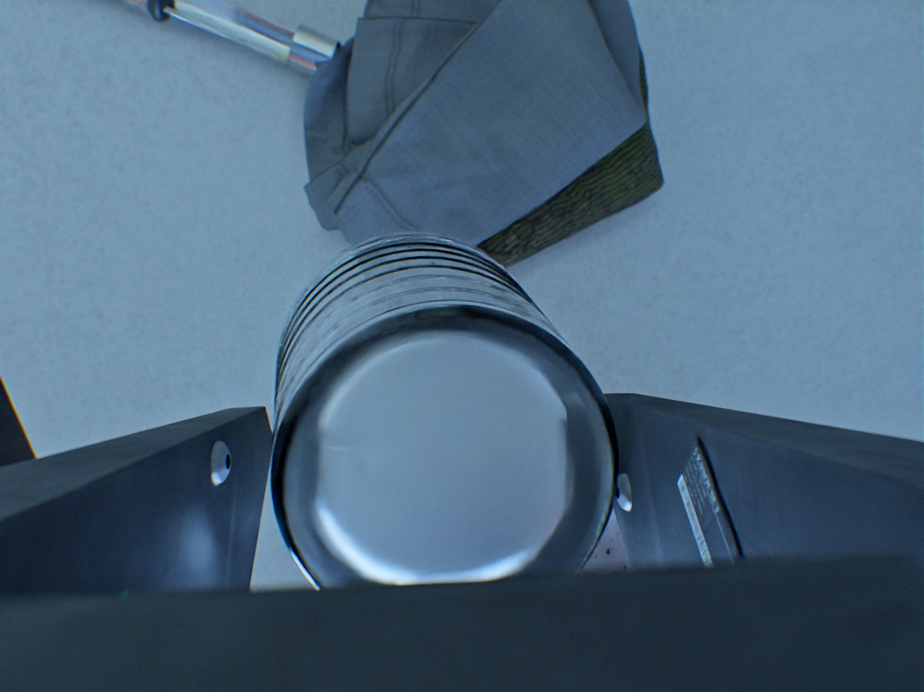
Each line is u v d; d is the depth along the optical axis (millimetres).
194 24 337
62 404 339
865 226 384
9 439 1023
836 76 377
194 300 344
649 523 104
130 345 342
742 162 373
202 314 345
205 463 90
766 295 379
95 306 339
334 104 334
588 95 306
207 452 91
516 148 311
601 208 342
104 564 61
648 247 370
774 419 86
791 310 381
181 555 80
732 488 76
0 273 333
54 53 330
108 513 62
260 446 122
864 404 389
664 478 97
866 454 60
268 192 345
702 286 374
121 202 337
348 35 345
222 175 342
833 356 386
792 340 382
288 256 348
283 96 343
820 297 383
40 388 338
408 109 307
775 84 373
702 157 370
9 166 331
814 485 60
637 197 346
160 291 342
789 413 385
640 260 370
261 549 355
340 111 335
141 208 339
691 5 365
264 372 350
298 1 342
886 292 387
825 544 59
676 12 364
